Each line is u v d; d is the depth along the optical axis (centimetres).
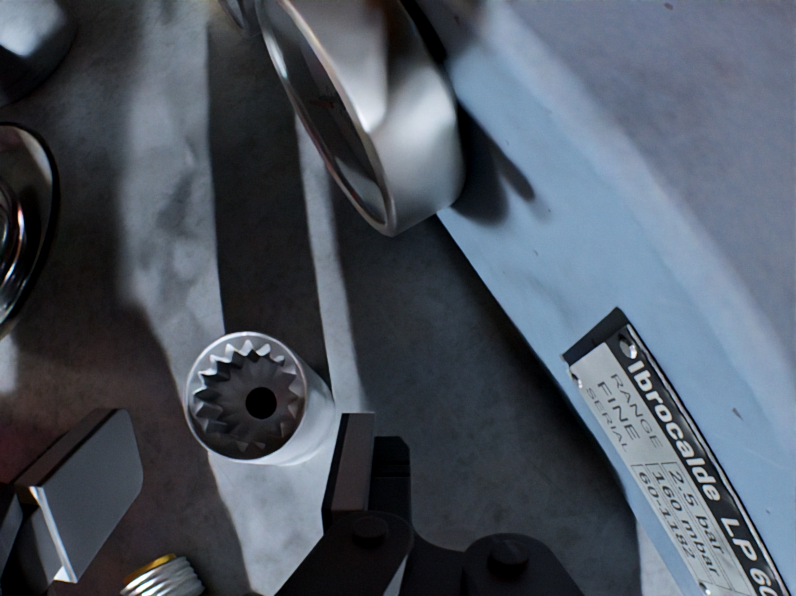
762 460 7.1
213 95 20.3
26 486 8.0
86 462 9.6
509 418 16.5
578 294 10.7
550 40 7.8
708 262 6.8
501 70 8.5
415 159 10.8
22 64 19.6
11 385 17.3
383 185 11.0
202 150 19.5
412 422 16.6
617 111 7.4
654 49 7.7
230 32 21.2
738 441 7.6
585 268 9.8
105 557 15.6
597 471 15.9
